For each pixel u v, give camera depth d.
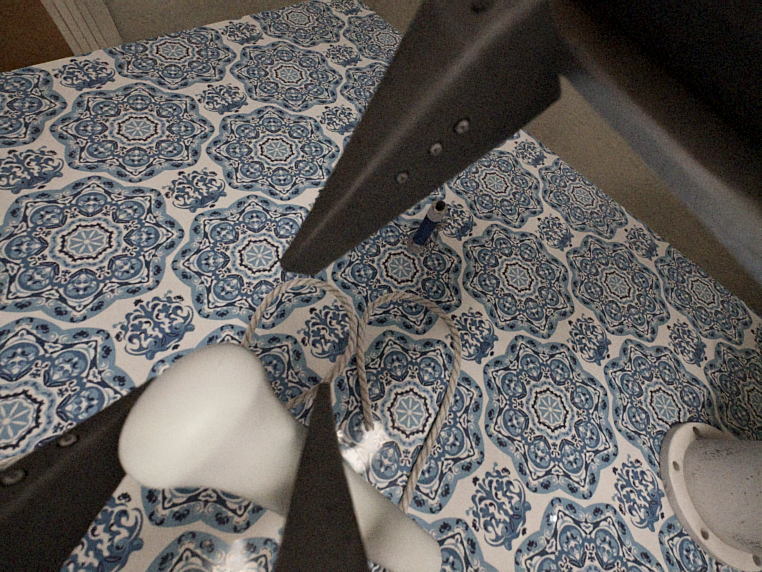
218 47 0.429
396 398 0.281
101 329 0.253
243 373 0.072
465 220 0.394
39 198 0.287
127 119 0.345
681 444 0.314
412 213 0.379
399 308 0.320
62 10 0.464
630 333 0.375
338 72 0.464
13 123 0.313
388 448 0.262
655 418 0.332
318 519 0.052
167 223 0.304
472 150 0.069
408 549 0.111
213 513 0.220
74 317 0.252
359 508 0.097
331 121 0.416
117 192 0.306
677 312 0.407
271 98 0.410
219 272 0.295
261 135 0.379
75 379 0.235
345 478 0.060
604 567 0.260
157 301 0.272
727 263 0.669
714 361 0.385
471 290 0.350
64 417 0.224
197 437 0.062
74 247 0.275
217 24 0.450
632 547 0.272
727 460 0.277
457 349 0.308
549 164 0.483
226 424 0.065
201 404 0.064
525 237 0.404
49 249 0.270
